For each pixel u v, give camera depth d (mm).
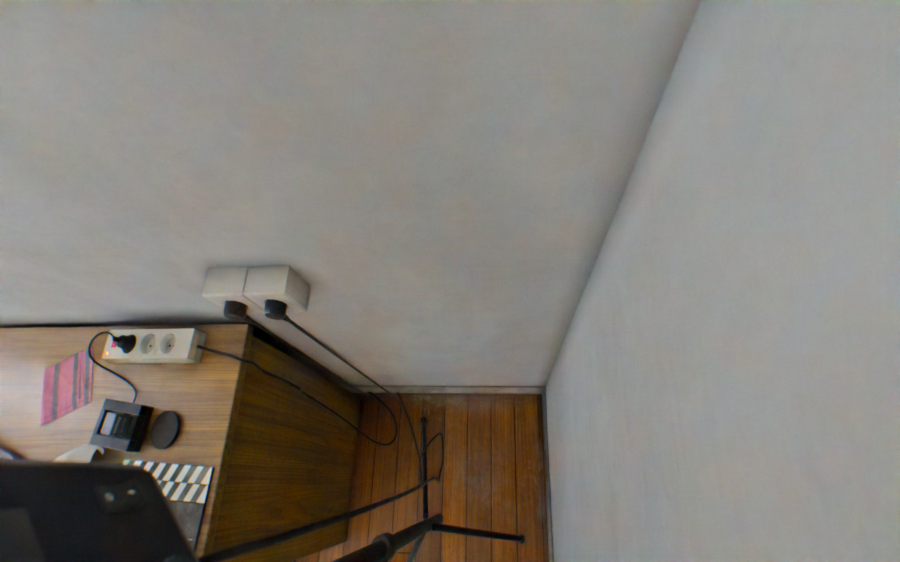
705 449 294
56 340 954
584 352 733
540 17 304
